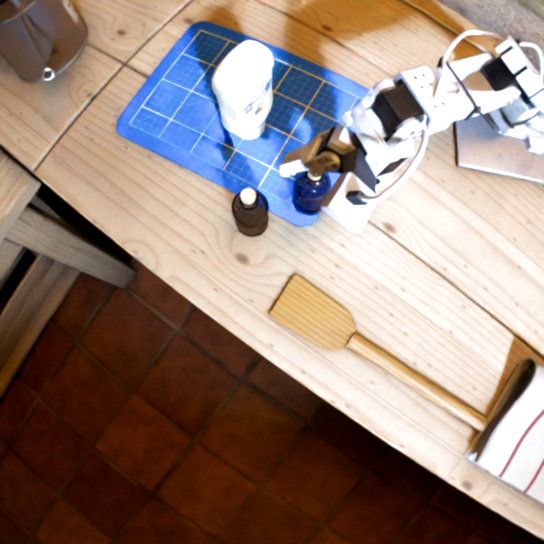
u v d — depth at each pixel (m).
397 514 1.275
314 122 0.569
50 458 1.324
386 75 0.584
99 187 0.565
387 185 0.557
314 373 0.522
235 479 1.310
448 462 0.499
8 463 1.319
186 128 0.571
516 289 0.532
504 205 0.550
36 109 0.589
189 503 1.298
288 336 0.530
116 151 0.573
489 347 0.521
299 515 1.286
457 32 0.592
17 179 0.636
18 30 0.472
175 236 0.552
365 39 0.595
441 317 0.529
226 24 0.604
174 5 0.614
